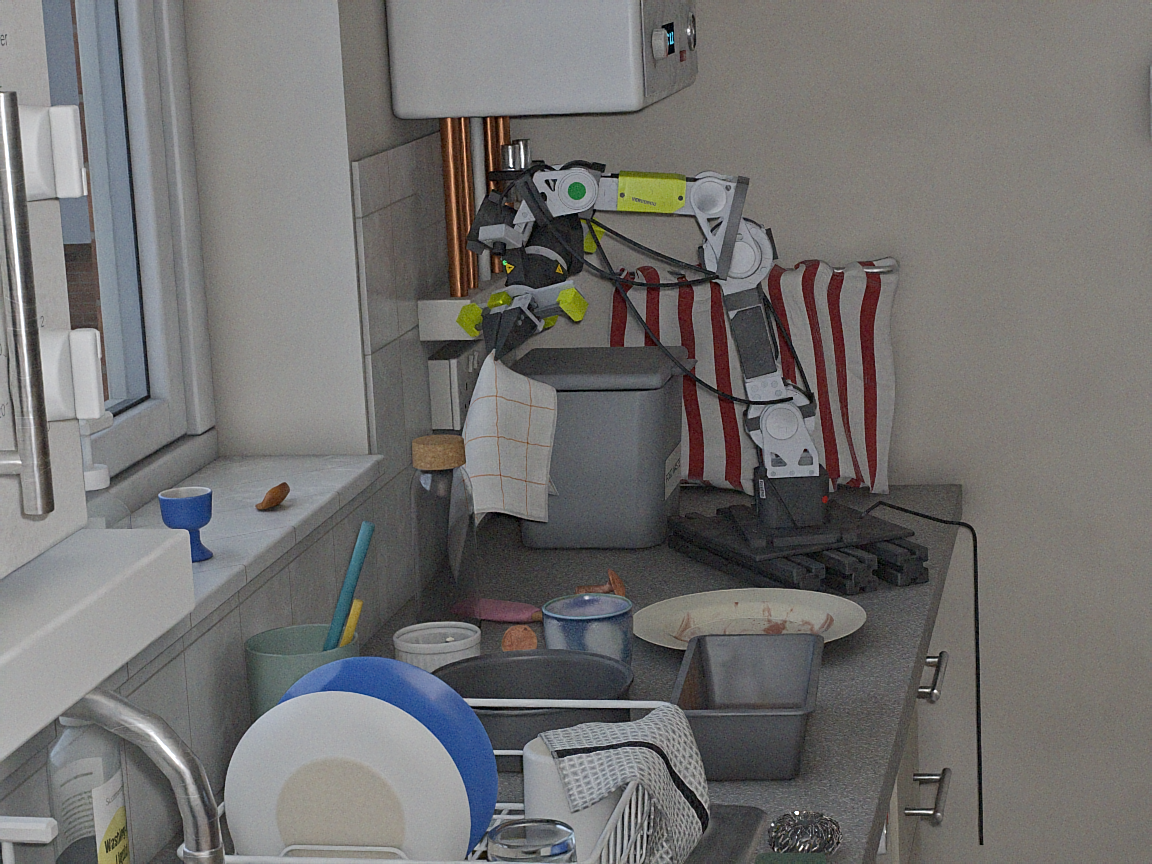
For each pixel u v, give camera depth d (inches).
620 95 114.85
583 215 116.75
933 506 131.13
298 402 113.35
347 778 75.83
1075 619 136.53
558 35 114.86
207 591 91.24
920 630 109.29
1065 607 136.51
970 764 139.23
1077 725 137.65
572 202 116.49
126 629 45.37
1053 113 131.58
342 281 111.86
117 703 62.38
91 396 43.47
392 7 116.10
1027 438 135.13
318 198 111.33
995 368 134.74
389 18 116.28
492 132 126.80
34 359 40.00
